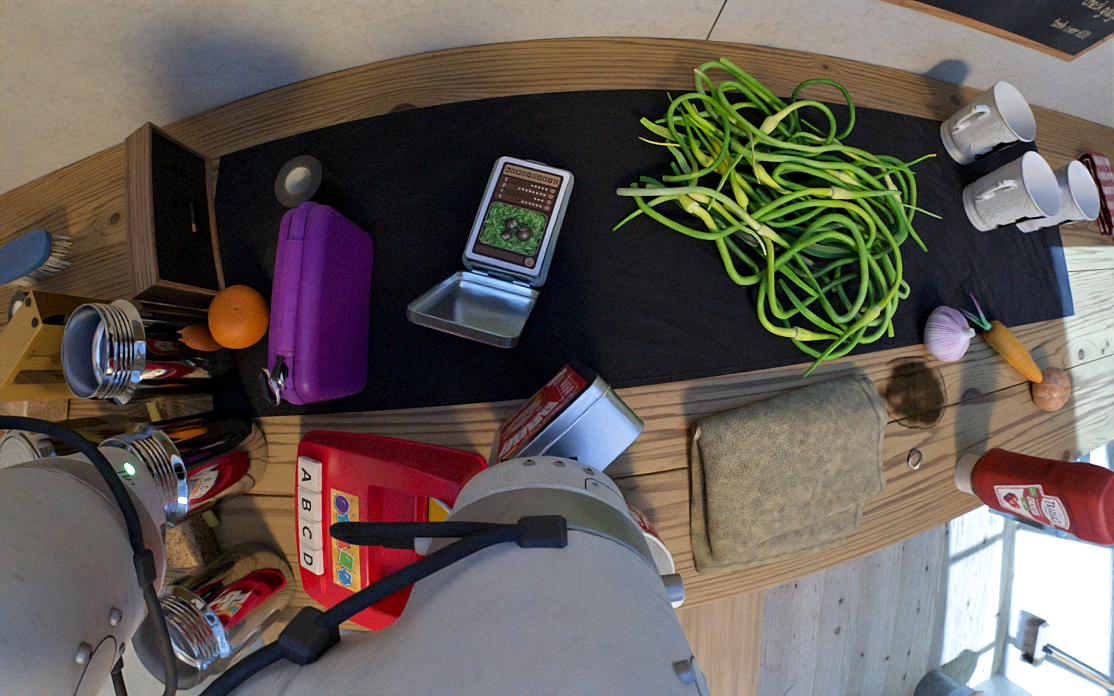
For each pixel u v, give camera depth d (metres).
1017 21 0.253
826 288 0.326
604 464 0.217
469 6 0.306
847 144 0.363
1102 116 0.386
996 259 0.364
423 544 0.135
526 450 0.212
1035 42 0.273
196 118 0.343
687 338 0.342
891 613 1.206
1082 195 0.301
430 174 0.344
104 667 0.056
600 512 0.108
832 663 1.185
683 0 0.314
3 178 0.304
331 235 0.253
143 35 0.224
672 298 0.344
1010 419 0.352
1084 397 0.361
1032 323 0.363
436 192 0.343
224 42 0.268
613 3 0.319
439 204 0.342
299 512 0.287
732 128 0.322
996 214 0.326
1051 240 0.372
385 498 0.311
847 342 0.330
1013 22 0.255
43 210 0.328
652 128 0.339
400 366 0.332
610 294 0.342
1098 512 0.183
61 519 0.062
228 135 0.343
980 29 0.278
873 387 0.330
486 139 0.348
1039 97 0.377
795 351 0.344
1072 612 0.934
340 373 0.273
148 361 0.220
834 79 0.372
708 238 0.324
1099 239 0.382
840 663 1.186
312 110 0.348
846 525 0.320
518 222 0.318
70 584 0.052
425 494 0.274
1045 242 0.371
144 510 0.102
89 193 0.332
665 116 0.342
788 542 0.315
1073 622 0.921
